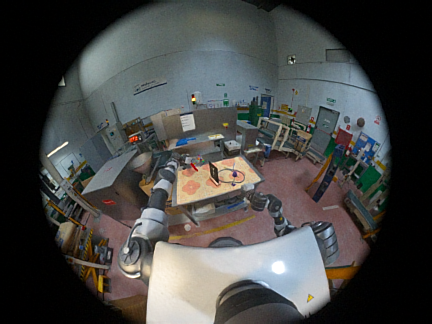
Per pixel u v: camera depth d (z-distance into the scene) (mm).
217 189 786
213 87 3045
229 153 1144
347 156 1154
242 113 4125
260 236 1006
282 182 1728
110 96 1615
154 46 1125
